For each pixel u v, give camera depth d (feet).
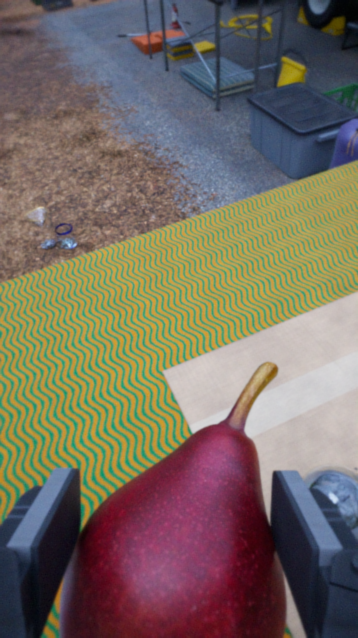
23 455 1.690
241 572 0.337
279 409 1.738
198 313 2.136
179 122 9.912
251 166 8.376
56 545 0.327
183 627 0.307
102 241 7.085
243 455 0.417
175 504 0.367
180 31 13.619
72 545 0.378
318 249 2.400
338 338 1.960
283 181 7.938
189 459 0.412
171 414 1.768
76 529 0.393
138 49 13.696
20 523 0.307
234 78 10.747
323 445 1.625
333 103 7.771
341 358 1.885
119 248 2.526
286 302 2.146
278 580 0.362
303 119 7.404
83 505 1.545
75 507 0.388
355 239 2.437
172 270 2.364
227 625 0.314
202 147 9.029
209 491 0.380
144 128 9.818
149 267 2.394
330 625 0.201
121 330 2.095
